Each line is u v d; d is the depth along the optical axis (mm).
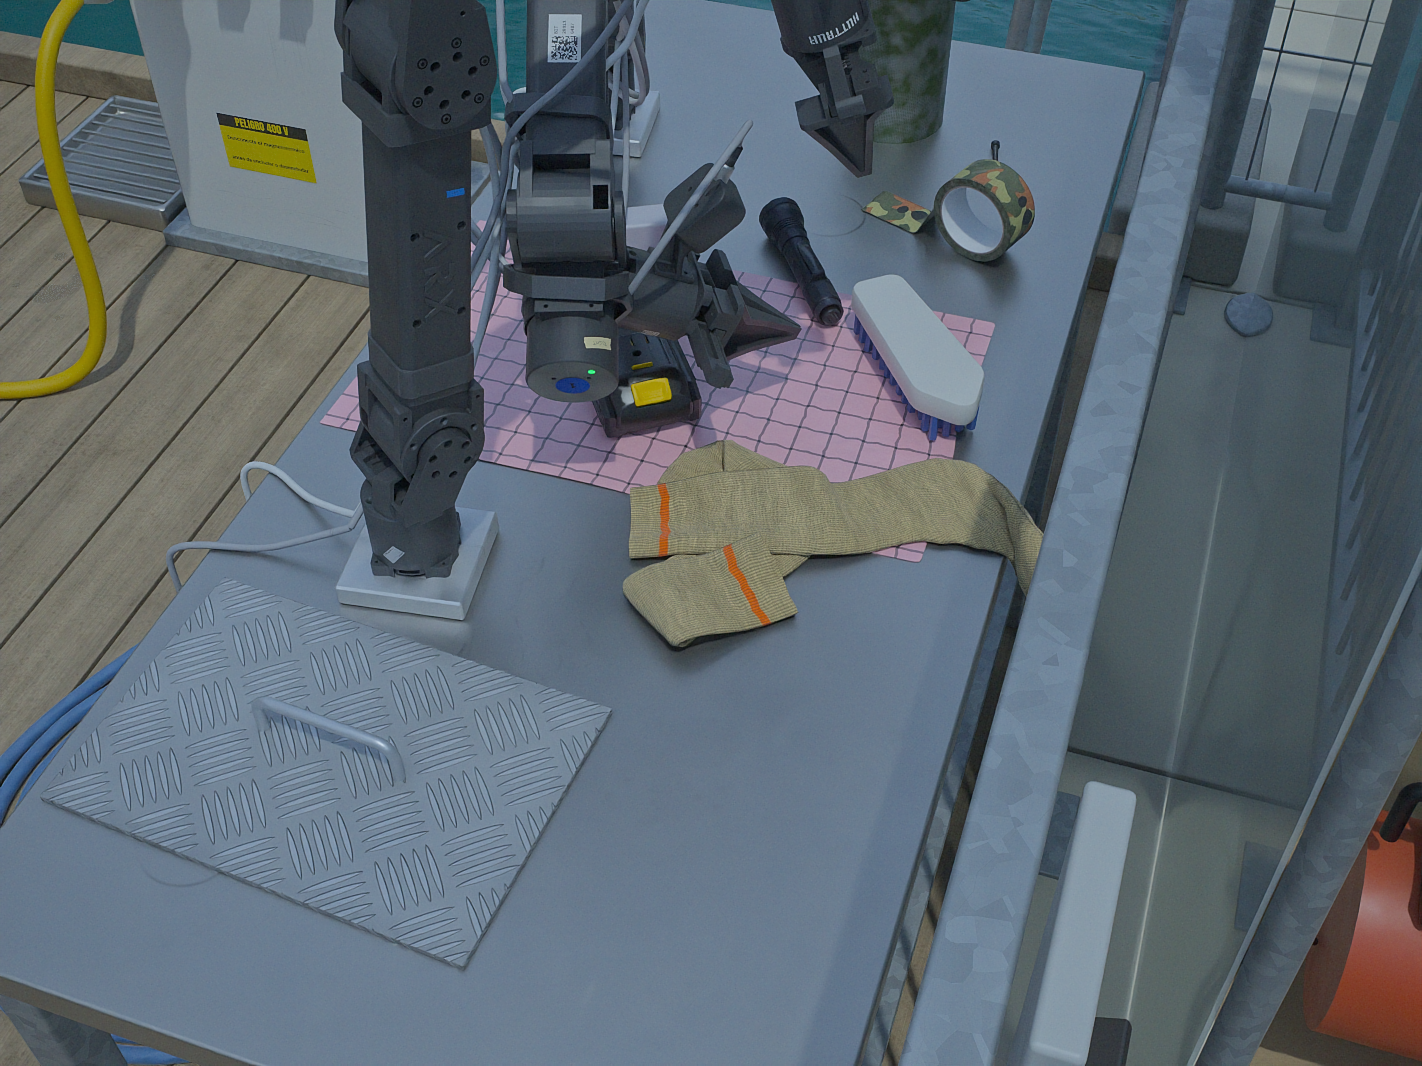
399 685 1057
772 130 1524
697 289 1137
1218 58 974
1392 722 844
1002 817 597
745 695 1055
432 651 1077
